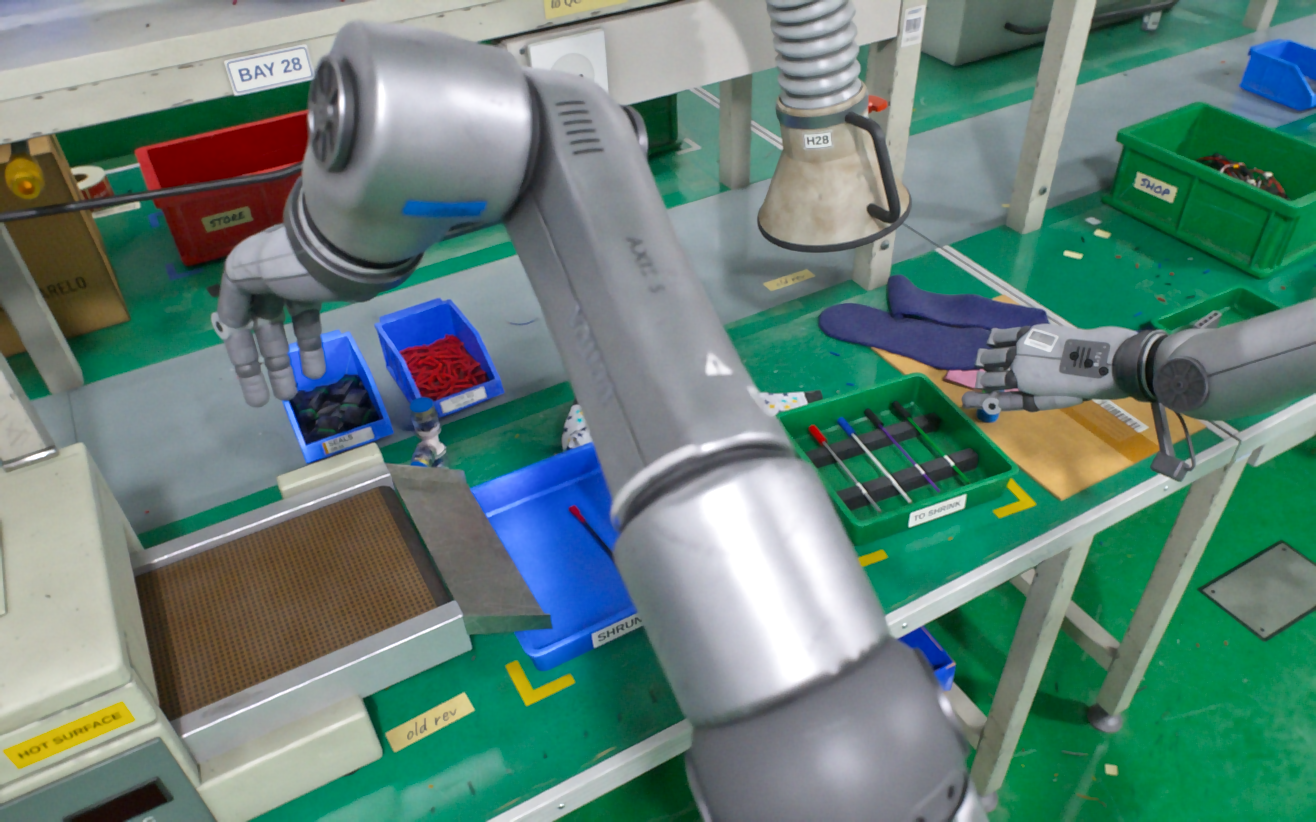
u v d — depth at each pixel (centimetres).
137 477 116.8
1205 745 174.6
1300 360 70.1
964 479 109.2
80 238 132.0
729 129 160.1
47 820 70.2
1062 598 130.8
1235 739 175.3
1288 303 136.8
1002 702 148.5
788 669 31.8
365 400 123.6
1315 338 69.0
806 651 31.9
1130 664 165.1
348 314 141.5
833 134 100.4
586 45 98.0
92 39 81.5
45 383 131.0
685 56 105.3
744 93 156.8
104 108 81.3
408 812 84.0
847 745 31.0
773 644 31.9
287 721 80.5
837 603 32.7
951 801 32.5
